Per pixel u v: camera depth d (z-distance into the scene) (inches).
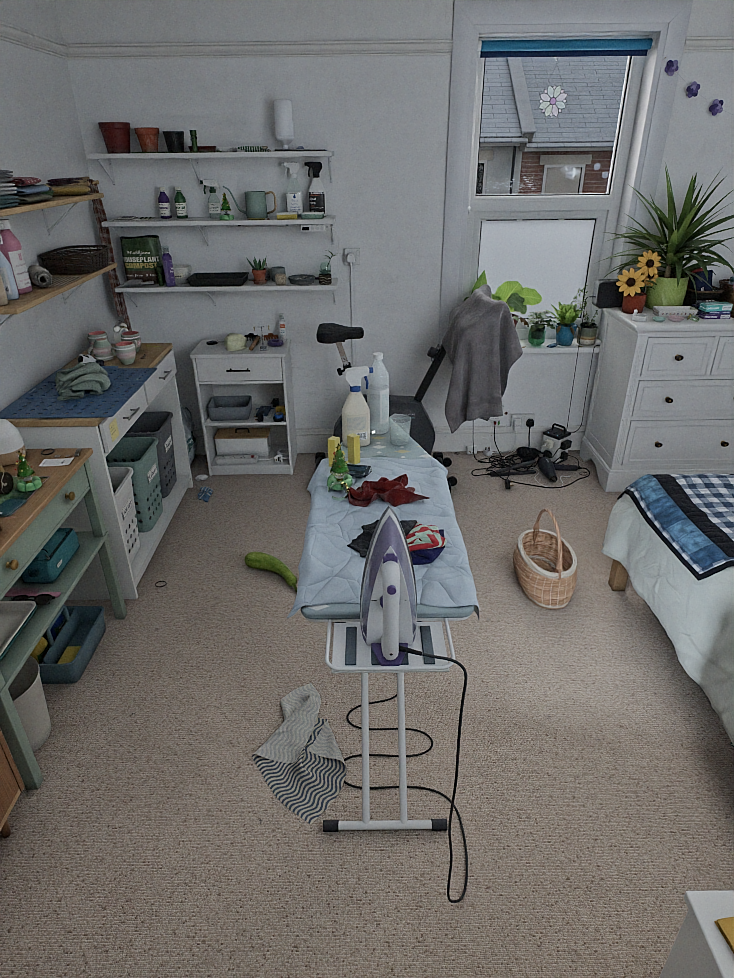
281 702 86.71
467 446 156.63
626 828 70.64
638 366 125.99
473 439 145.90
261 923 62.35
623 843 69.13
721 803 73.21
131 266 131.95
